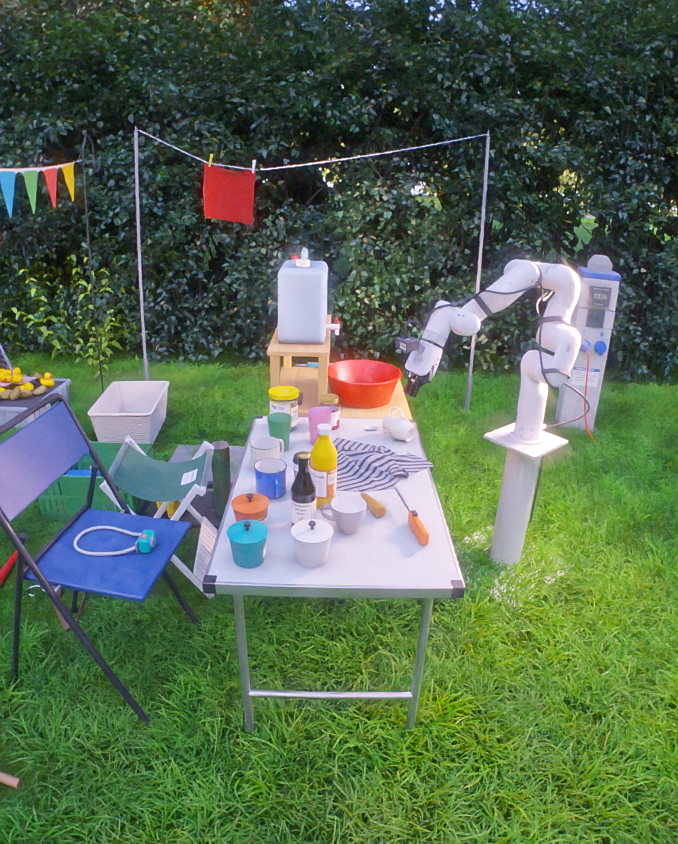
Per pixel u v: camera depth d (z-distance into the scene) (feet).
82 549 4.885
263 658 5.603
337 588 3.967
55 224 13.607
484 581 6.812
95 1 14.705
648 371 14.196
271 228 13.993
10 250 14.312
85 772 4.283
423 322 14.874
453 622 6.192
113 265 16.147
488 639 5.841
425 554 4.350
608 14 13.226
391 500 5.069
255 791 4.150
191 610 6.027
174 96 13.595
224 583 3.945
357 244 13.232
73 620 4.429
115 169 14.214
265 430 6.336
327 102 13.255
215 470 7.737
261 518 4.427
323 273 6.521
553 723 4.880
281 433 5.751
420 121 16.059
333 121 13.769
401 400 7.499
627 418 11.475
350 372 7.798
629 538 7.622
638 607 6.379
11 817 3.716
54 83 13.972
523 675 5.465
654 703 5.166
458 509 8.331
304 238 13.792
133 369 13.888
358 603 6.260
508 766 4.551
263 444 5.584
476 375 14.062
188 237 14.509
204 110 14.030
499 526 7.050
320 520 4.288
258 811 4.111
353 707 5.193
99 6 15.080
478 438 10.630
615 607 6.467
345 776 4.451
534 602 6.485
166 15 12.981
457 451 10.175
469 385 11.880
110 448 8.659
